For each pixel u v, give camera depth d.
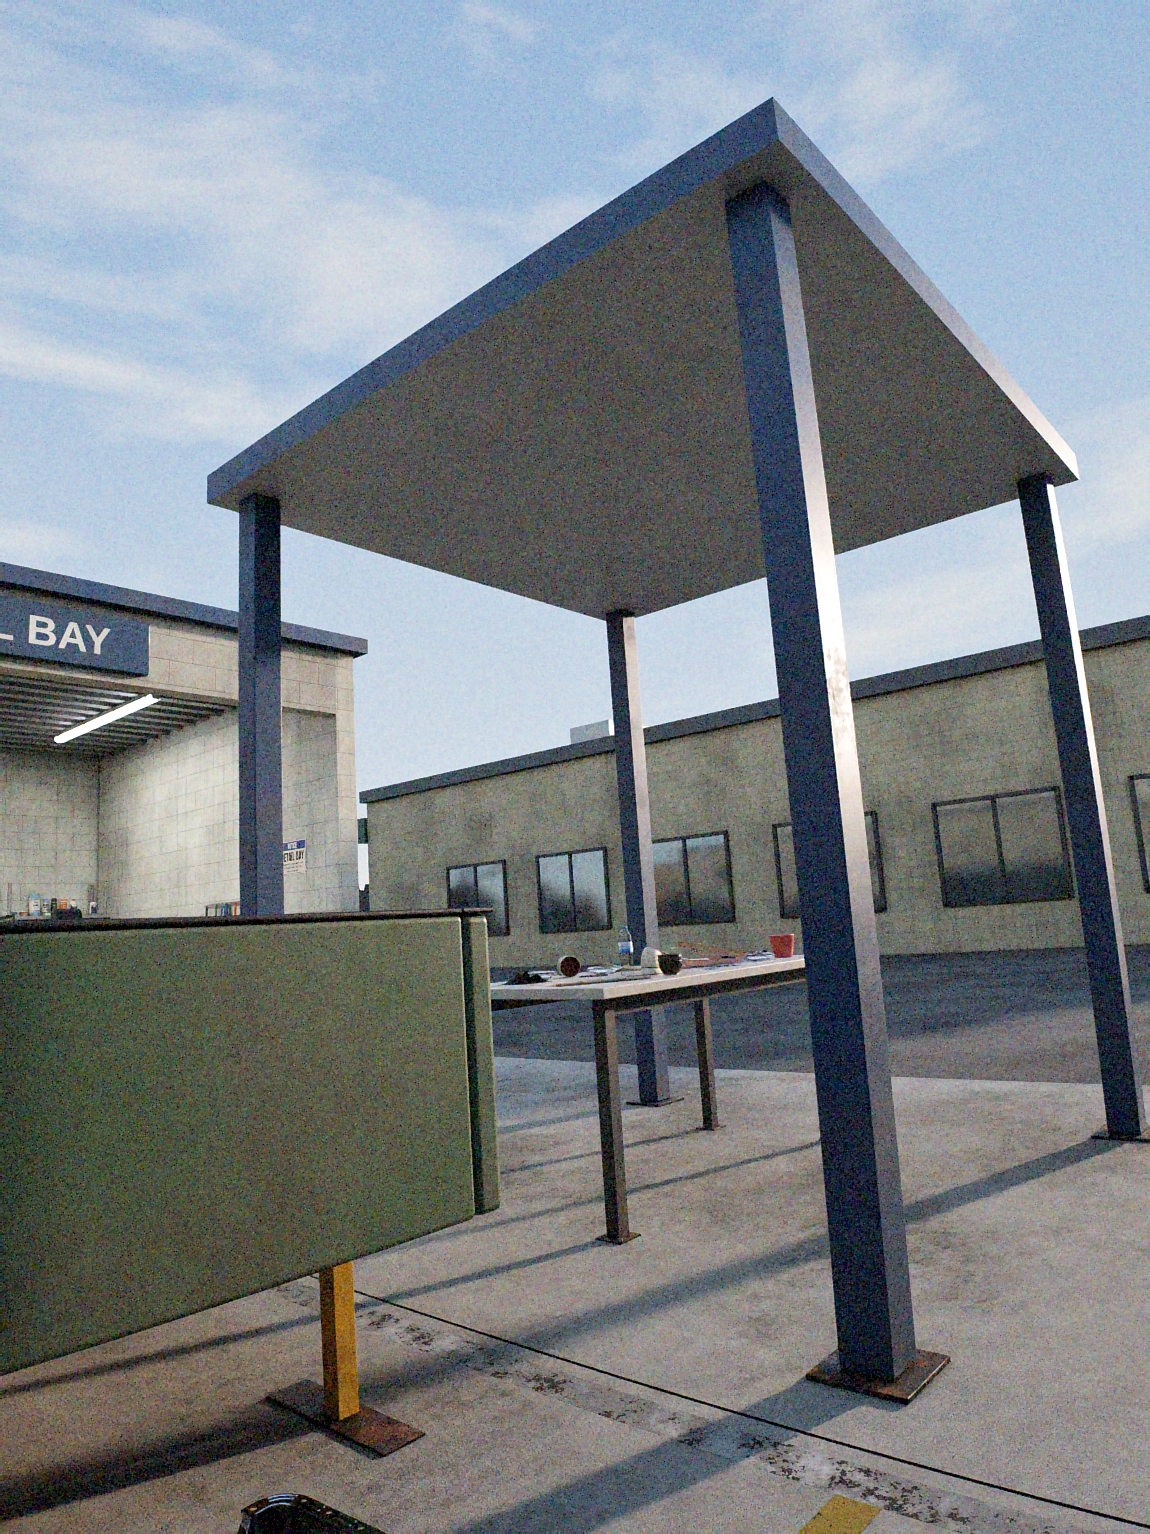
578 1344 2.175
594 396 3.261
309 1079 1.634
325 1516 1.233
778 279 2.263
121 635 7.414
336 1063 1.679
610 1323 2.283
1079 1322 2.071
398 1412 1.895
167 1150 1.433
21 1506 1.581
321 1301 1.920
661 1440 1.731
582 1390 1.947
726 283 2.703
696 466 3.821
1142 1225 2.642
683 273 2.649
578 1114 4.922
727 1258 2.677
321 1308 1.918
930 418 3.536
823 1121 2.009
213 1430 1.845
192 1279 1.427
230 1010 1.548
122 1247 1.359
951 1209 2.950
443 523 4.205
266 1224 1.532
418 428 3.393
